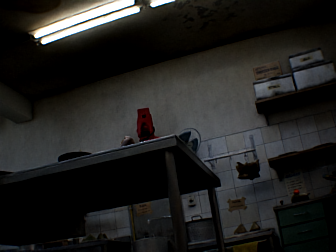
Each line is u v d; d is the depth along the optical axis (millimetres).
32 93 5333
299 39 4644
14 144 5404
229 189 4386
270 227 4139
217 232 1920
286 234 3523
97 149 4998
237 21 4467
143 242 3973
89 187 1793
